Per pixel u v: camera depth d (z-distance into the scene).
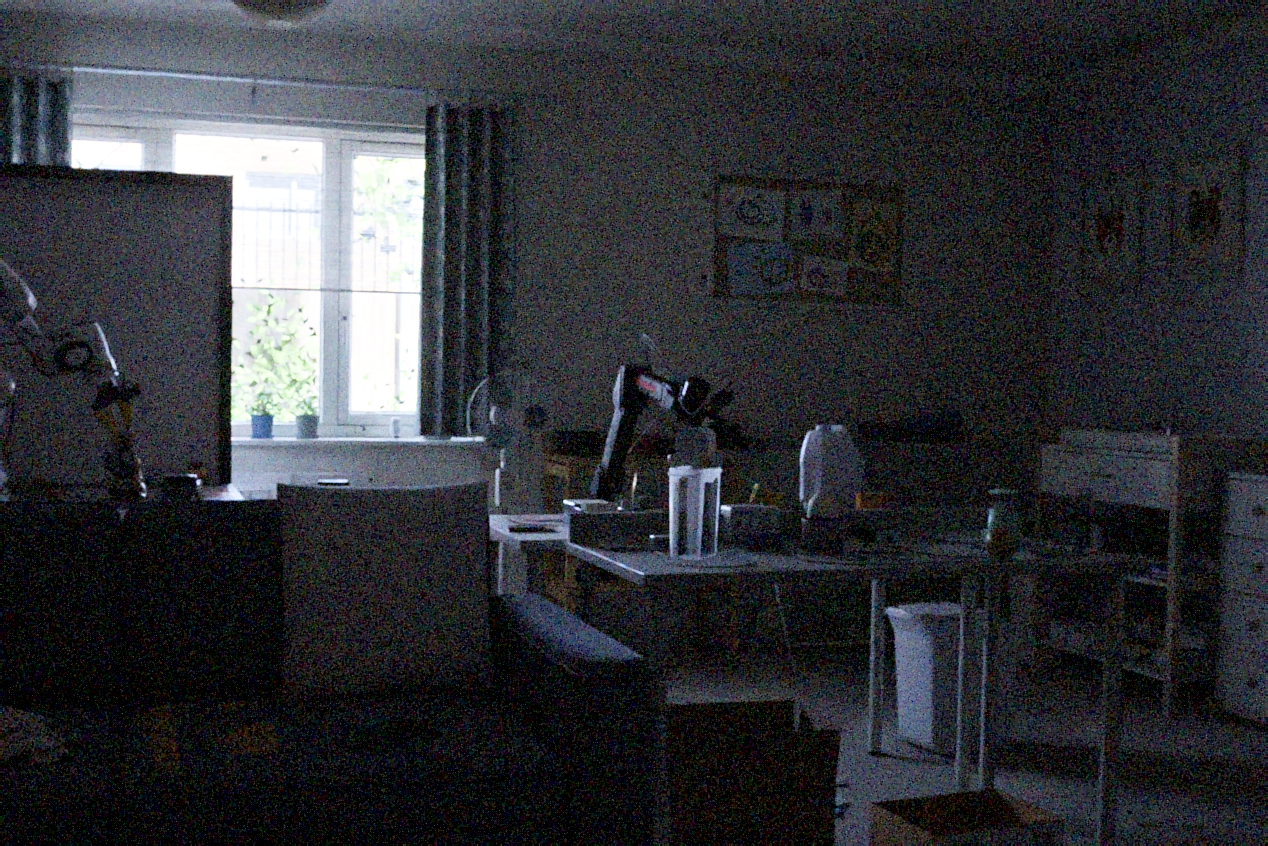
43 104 5.179
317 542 3.062
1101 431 5.462
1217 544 5.561
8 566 2.961
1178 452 4.938
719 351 6.155
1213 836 3.673
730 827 3.199
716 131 6.112
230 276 5.023
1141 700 5.277
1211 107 5.597
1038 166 6.591
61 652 2.972
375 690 3.085
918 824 3.548
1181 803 3.967
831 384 6.318
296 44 5.578
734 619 5.791
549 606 3.290
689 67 6.065
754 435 6.218
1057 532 5.673
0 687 2.960
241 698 3.182
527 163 5.872
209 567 3.083
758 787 3.209
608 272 5.993
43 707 3.057
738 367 6.184
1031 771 4.288
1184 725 4.890
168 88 5.441
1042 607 5.749
